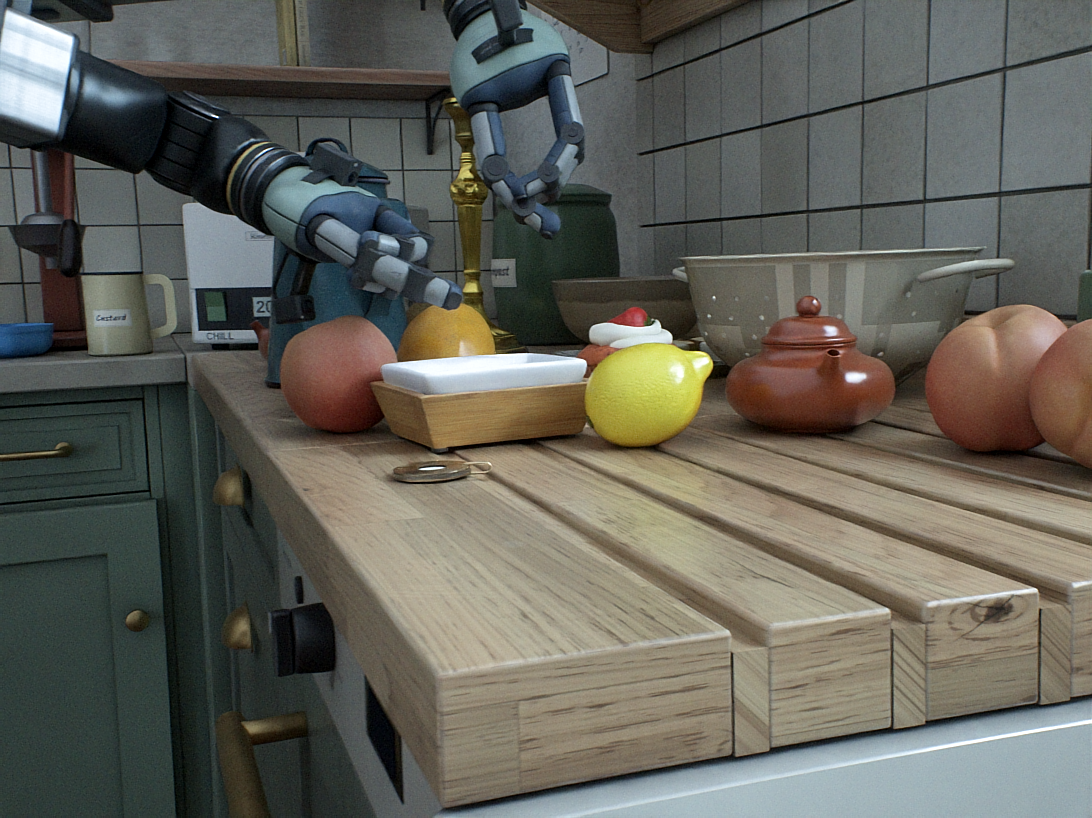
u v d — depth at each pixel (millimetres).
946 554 470
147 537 1754
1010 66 1031
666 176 1677
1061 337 593
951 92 1099
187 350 1814
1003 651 403
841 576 436
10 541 1696
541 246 1536
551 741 352
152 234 2245
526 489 602
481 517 539
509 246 1559
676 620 380
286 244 801
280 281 1122
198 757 1838
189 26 2250
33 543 1705
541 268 1537
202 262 1775
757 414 748
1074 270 974
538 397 740
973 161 1077
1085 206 960
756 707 374
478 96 875
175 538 1790
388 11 2365
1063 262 985
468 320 879
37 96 770
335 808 741
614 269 1582
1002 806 394
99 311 1727
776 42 1377
